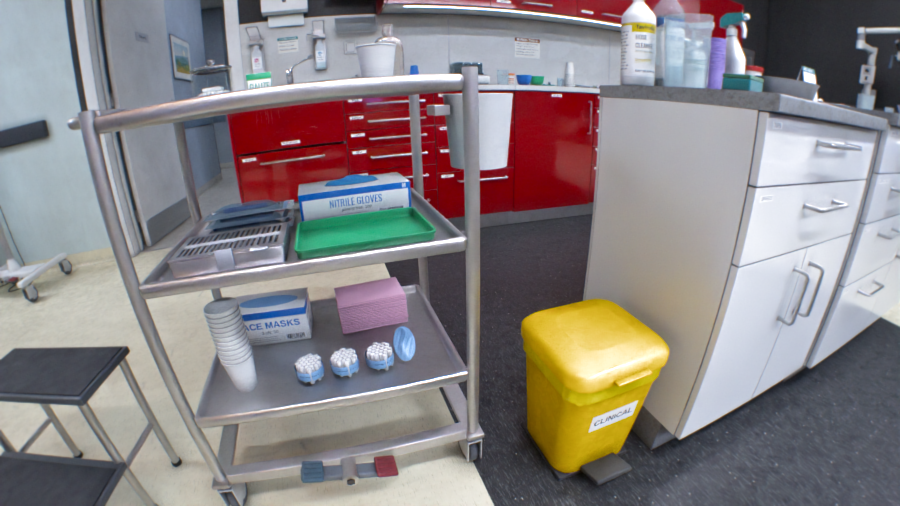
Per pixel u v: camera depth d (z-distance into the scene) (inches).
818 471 27.93
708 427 36.26
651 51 30.82
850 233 30.85
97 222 85.23
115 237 18.67
